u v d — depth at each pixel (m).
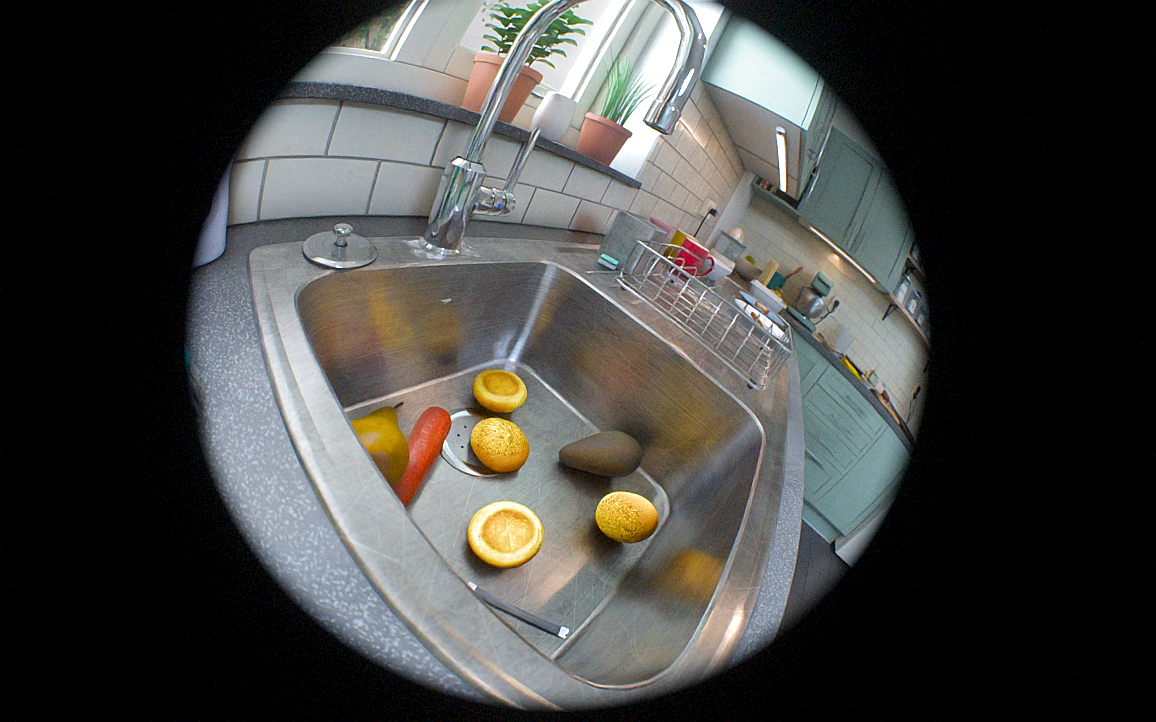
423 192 0.441
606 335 0.510
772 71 0.574
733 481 0.336
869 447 1.336
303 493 0.123
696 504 0.385
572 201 0.707
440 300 0.403
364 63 0.346
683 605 0.182
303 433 0.145
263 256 0.235
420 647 0.092
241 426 0.125
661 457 0.483
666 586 0.236
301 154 0.270
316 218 0.337
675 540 0.330
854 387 1.394
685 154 0.930
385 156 0.360
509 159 0.513
